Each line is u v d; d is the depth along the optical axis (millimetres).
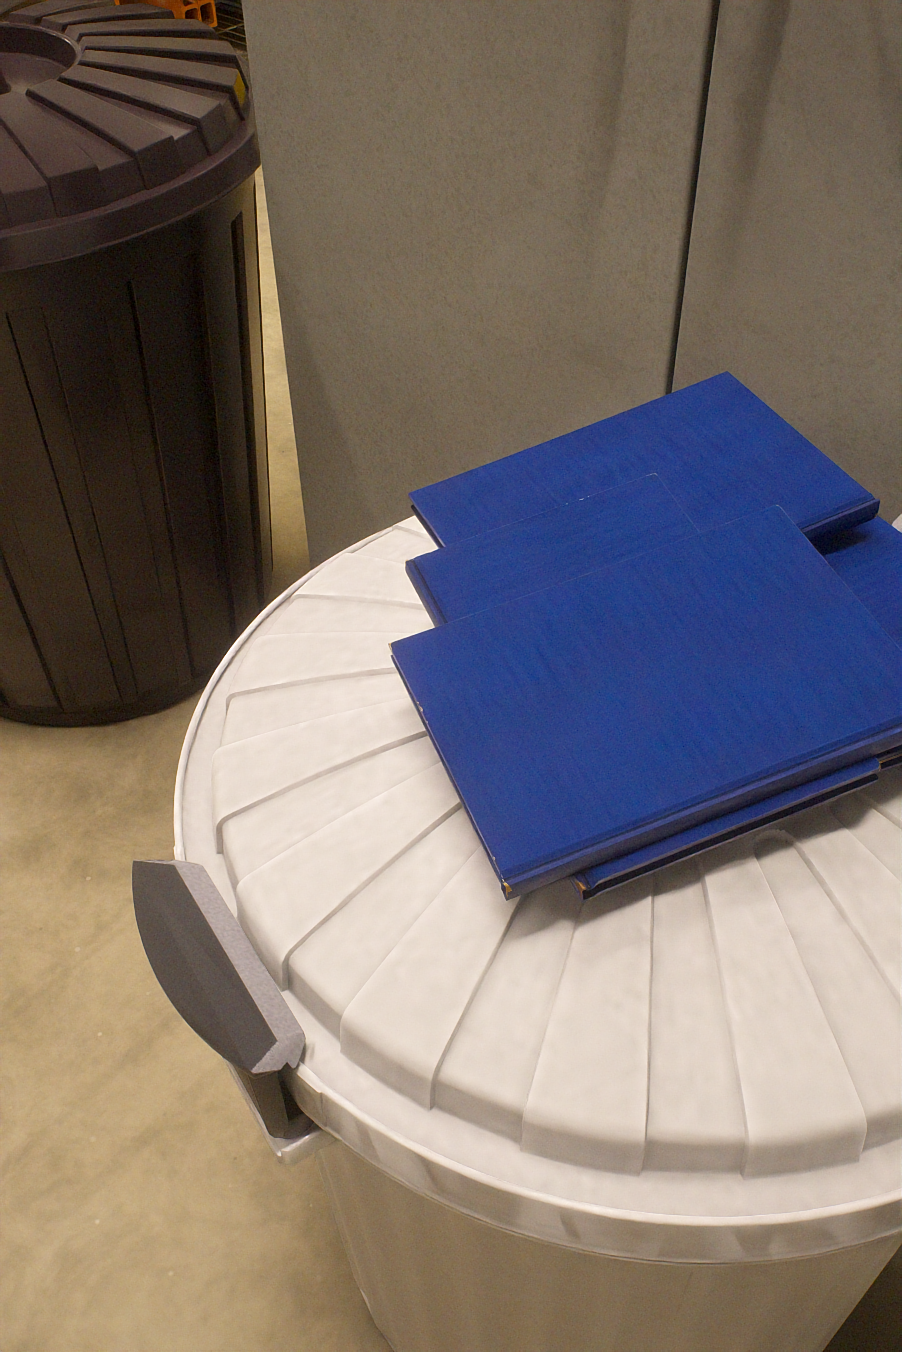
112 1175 1000
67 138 969
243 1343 910
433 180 907
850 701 506
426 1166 481
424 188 917
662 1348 627
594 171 811
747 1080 466
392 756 565
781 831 520
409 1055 484
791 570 551
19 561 1172
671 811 483
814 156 709
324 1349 906
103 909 1183
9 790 1292
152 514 1188
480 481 650
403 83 878
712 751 497
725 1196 467
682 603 545
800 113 701
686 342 834
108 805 1275
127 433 1106
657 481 608
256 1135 1020
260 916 531
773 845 519
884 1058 475
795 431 645
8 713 1355
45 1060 1073
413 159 909
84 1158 1010
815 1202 465
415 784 549
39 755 1327
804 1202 465
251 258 1162
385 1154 494
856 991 487
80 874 1213
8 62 1146
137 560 1205
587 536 590
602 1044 474
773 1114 461
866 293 731
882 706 503
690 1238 464
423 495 648
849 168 699
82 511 1146
